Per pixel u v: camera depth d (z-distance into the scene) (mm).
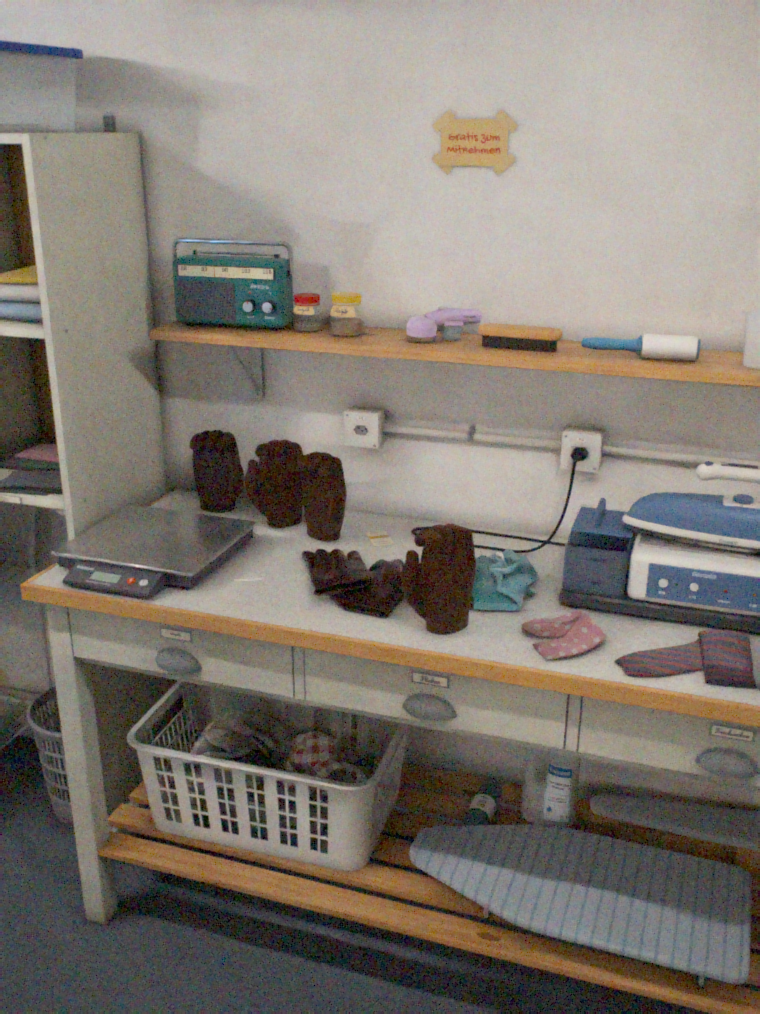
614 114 1960
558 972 1982
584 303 2102
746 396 2062
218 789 2348
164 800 2429
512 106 2020
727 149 1917
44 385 2605
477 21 1987
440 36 2019
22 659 2982
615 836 2319
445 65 2034
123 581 2003
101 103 2300
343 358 2323
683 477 2161
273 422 2438
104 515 2341
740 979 1852
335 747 2308
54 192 2032
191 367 2461
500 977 2223
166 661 1998
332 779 2263
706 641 1785
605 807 2259
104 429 2299
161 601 1975
